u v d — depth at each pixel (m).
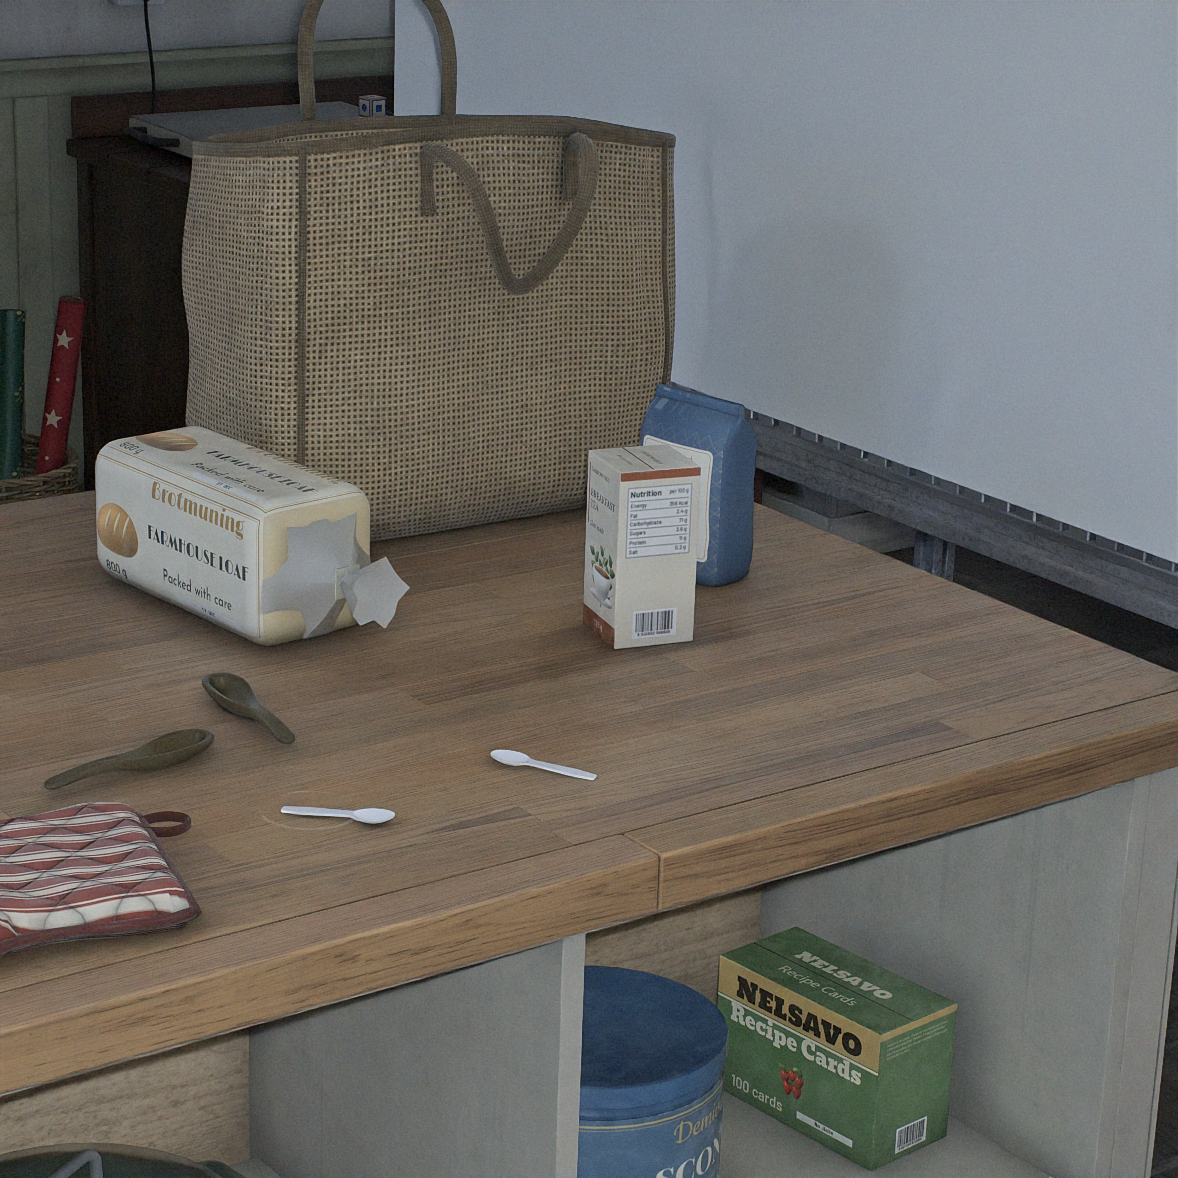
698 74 2.866
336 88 4.982
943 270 2.622
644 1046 2.118
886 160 2.661
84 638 2.156
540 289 2.409
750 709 2.059
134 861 1.711
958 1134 2.312
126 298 4.694
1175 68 2.357
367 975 1.695
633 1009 2.174
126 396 4.752
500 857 1.796
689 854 1.822
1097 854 2.153
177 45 4.837
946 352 2.637
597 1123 2.061
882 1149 2.253
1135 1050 2.199
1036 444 2.561
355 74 5.042
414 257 2.319
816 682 2.117
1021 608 5.151
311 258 2.285
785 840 1.869
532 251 2.392
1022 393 2.565
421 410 2.364
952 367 2.634
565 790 1.904
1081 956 2.185
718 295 2.897
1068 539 2.556
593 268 2.432
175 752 1.913
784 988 2.287
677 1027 2.148
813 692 2.096
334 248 2.288
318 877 1.759
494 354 2.399
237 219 2.307
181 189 4.420
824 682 2.117
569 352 2.444
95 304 4.792
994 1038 2.284
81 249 4.784
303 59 2.440
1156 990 2.194
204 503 2.149
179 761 1.922
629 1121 2.064
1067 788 2.020
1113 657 2.191
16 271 4.767
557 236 2.341
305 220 2.272
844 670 2.143
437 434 2.380
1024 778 1.990
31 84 4.685
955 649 2.196
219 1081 2.217
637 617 2.168
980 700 2.092
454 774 1.924
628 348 2.468
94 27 4.739
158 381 4.647
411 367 2.349
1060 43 2.458
